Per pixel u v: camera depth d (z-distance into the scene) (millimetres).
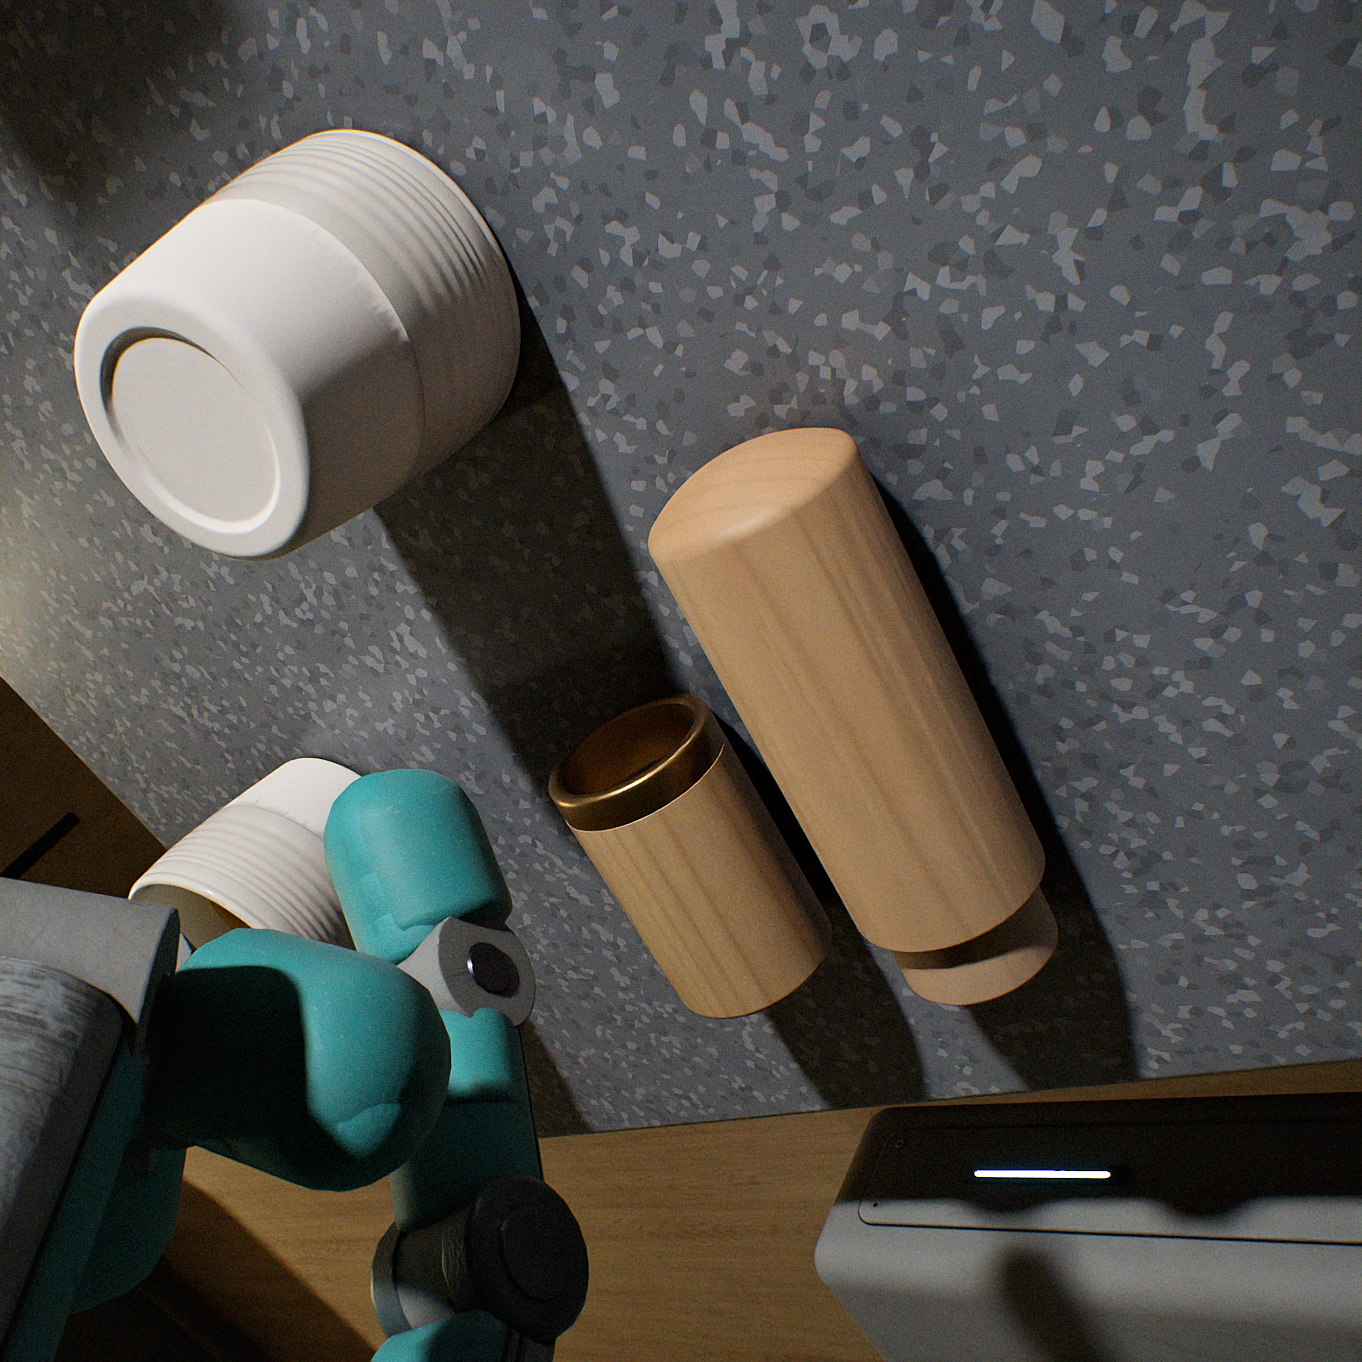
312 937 342
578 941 379
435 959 188
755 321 231
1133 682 241
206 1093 134
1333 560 210
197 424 226
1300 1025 273
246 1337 4457
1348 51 168
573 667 308
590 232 235
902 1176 469
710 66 207
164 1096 137
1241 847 252
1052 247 200
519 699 324
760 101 207
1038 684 250
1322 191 179
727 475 221
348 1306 3706
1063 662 245
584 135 224
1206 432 206
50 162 285
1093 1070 311
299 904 342
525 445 272
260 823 353
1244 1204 380
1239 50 174
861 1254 455
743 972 290
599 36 212
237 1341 4550
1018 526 232
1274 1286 359
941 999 266
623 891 288
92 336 222
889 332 220
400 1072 132
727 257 226
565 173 230
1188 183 186
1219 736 239
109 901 122
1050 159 192
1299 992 268
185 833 450
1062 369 211
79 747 446
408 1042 134
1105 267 198
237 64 247
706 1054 385
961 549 240
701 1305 2617
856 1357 2445
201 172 267
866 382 228
